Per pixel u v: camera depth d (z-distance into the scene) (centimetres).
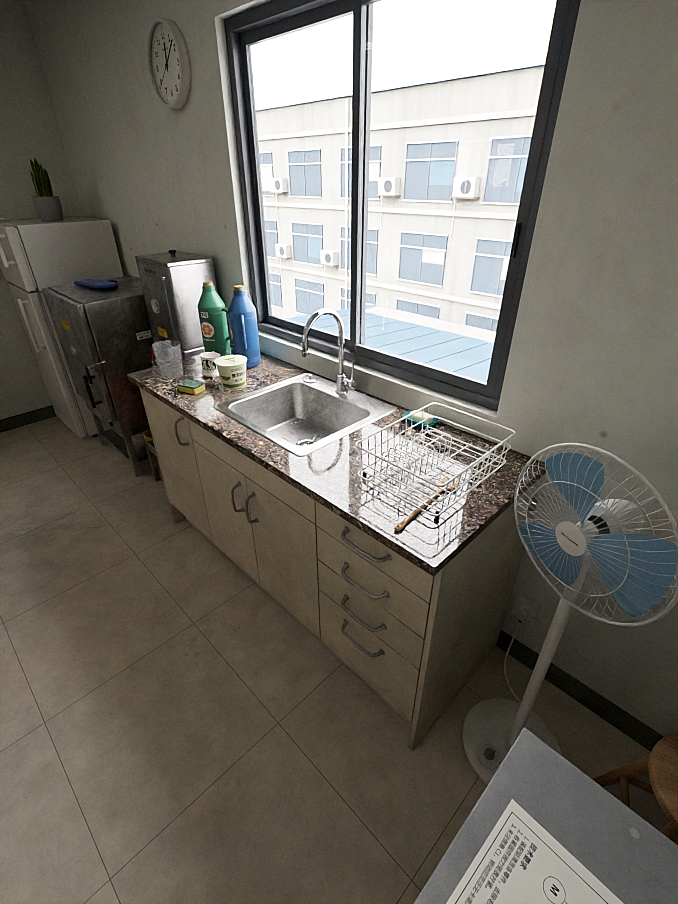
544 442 139.0
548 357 128.4
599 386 121.6
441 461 137.8
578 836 69.9
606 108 99.1
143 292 239.9
